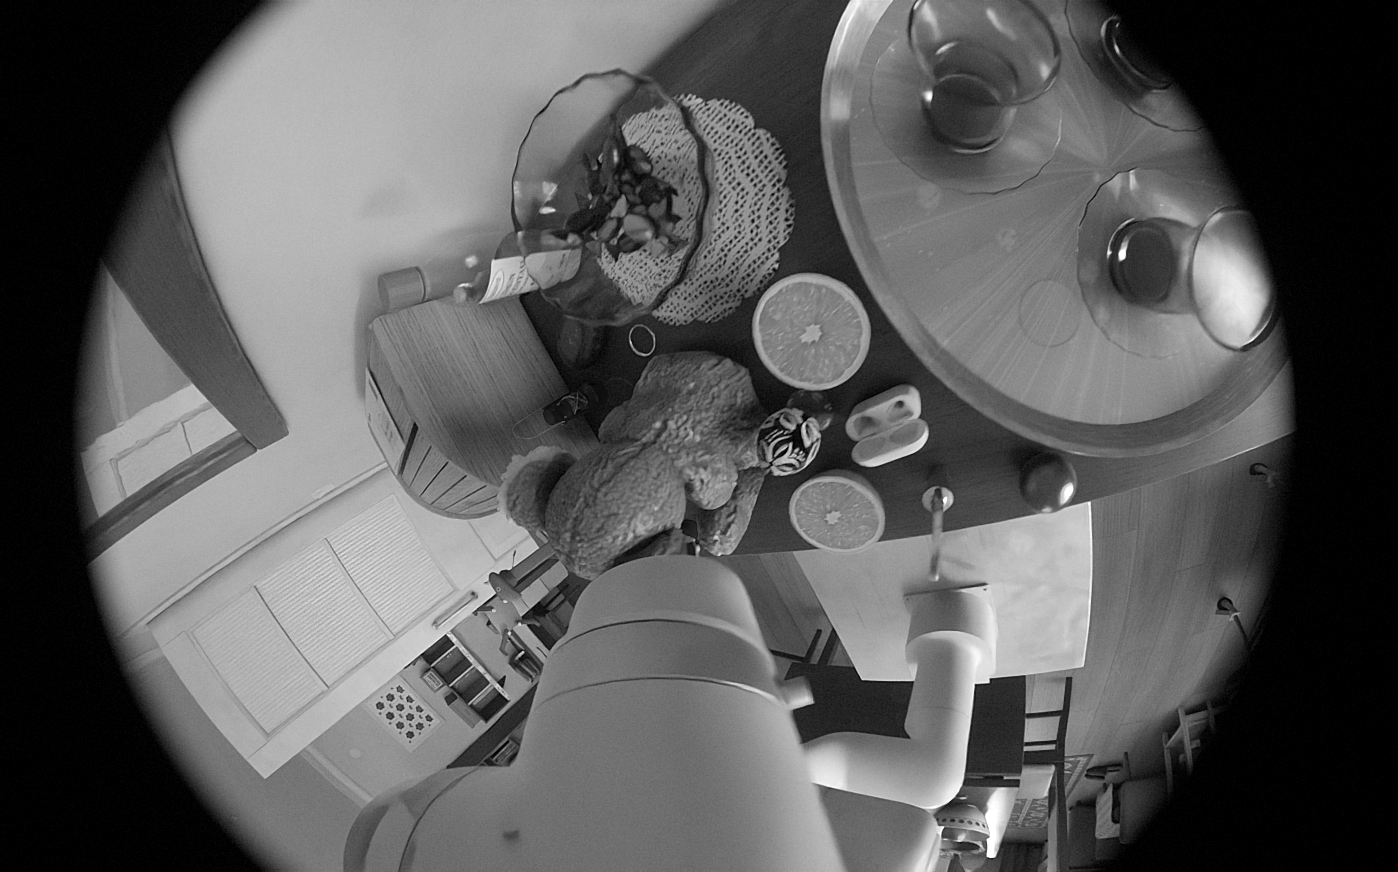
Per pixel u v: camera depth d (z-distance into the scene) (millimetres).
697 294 294
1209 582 457
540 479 241
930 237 182
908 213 182
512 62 162
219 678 473
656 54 212
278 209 140
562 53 174
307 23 51
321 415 469
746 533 392
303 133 108
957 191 159
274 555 768
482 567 1314
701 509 352
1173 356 109
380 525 1094
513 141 244
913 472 260
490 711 2338
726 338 301
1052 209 129
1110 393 147
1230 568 387
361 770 1507
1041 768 692
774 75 178
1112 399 147
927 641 381
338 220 195
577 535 213
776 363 245
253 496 486
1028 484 183
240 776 559
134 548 190
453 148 212
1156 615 630
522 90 193
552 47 164
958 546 385
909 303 208
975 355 197
